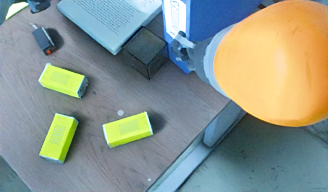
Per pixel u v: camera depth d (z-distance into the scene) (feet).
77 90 2.826
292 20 1.076
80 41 3.136
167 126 2.811
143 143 2.766
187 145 2.748
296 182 4.937
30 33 3.188
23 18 3.253
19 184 5.078
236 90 1.265
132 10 3.143
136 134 2.674
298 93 1.052
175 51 2.029
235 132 5.240
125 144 2.769
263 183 4.949
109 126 2.703
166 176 5.038
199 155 5.000
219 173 5.025
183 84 2.941
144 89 2.938
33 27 3.144
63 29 3.191
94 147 2.770
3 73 3.047
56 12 3.263
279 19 1.099
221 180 4.987
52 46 3.046
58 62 3.066
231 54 1.255
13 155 2.771
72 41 3.140
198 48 1.793
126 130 2.685
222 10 2.595
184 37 1.924
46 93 2.960
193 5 2.166
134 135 2.673
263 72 1.096
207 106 2.860
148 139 2.777
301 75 1.036
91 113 2.877
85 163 2.725
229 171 5.030
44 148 2.658
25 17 3.256
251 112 1.240
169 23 2.538
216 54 1.445
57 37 3.161
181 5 2.213
